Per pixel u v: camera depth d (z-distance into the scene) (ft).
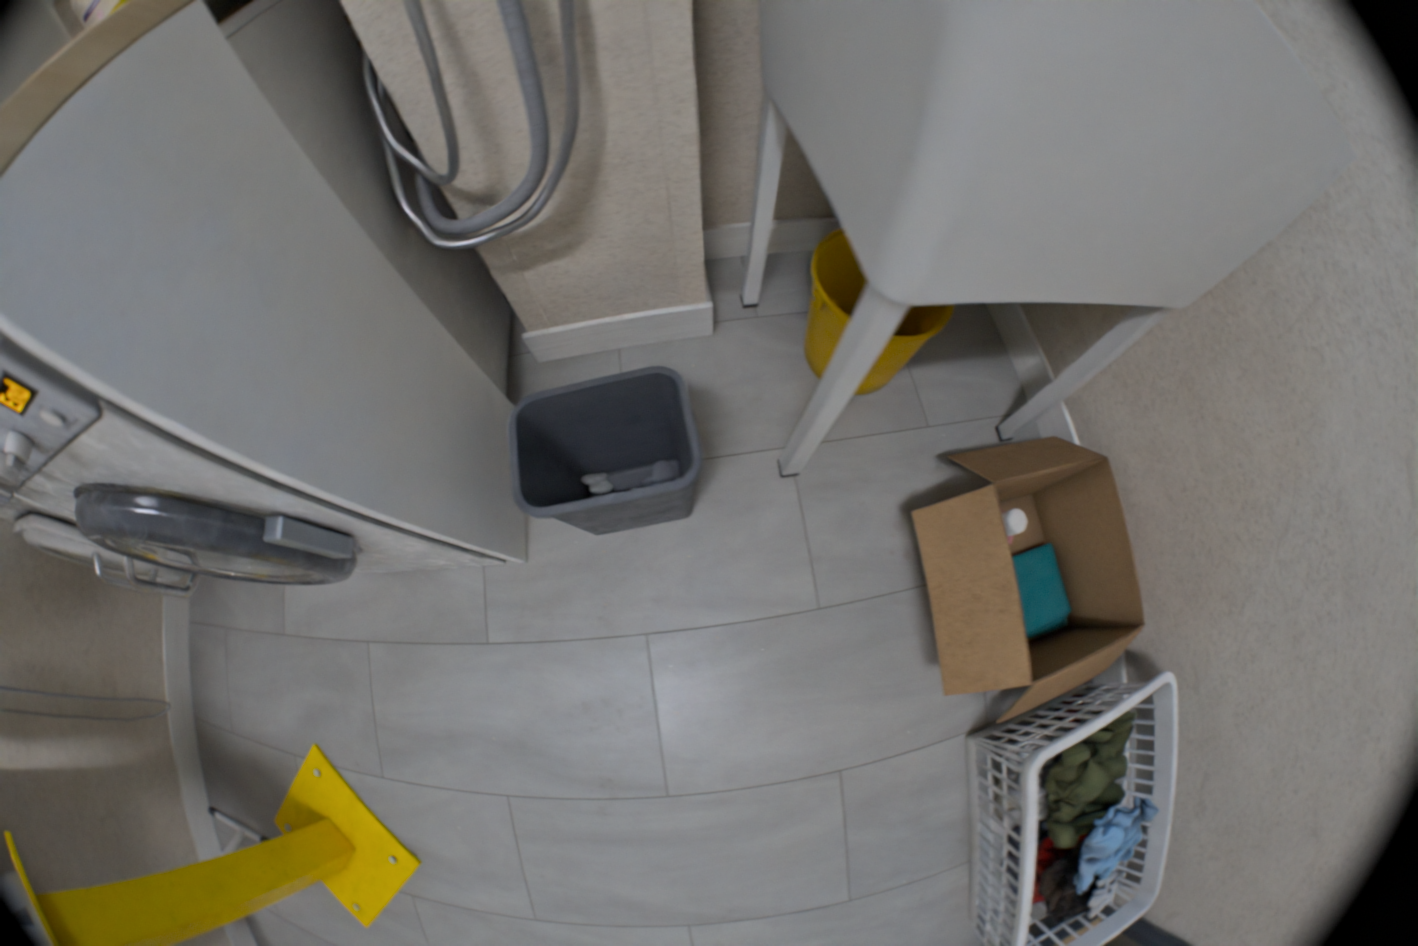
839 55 0.800
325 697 2.373
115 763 1.111
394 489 1.448
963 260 0.886
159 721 1.822
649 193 1.933
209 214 0.609
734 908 1.816
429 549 1.910
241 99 0.593
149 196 0.412
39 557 0.986
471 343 2.484
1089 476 1.940
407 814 2.083
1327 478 0.495
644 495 1.719
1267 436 0.849
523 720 2.318
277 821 1.934
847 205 1.099
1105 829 1.016
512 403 3.024
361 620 2.565
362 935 1.623
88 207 0.256
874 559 2.501
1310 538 0.577
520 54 1.029
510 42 0.987
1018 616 1.606
